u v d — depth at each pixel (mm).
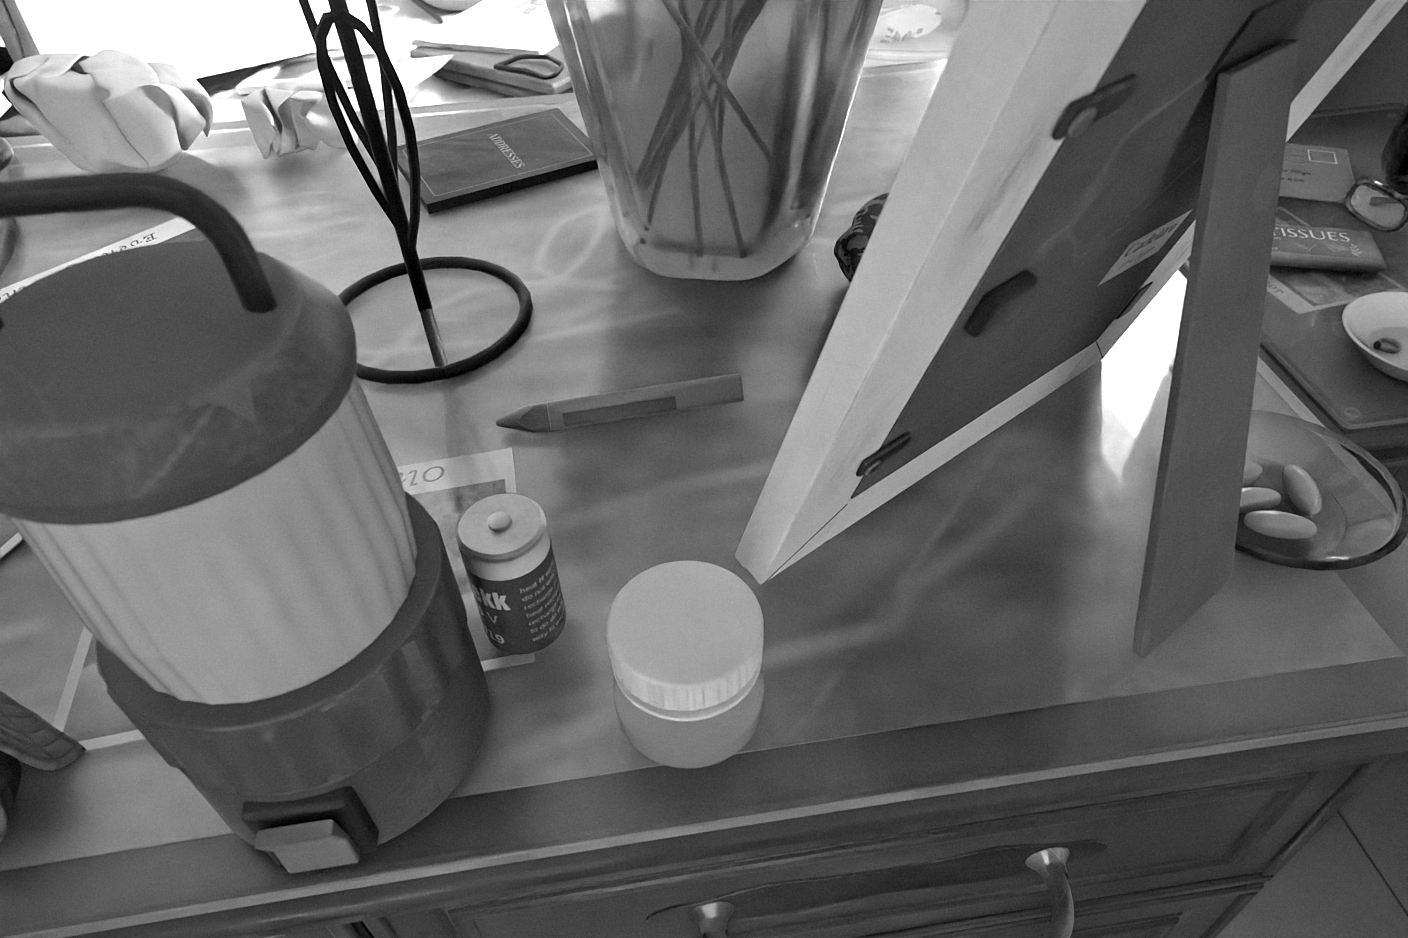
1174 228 297
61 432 158
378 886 262
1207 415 258
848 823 273
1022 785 278
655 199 445
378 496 209
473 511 278
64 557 177
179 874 262
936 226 180
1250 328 255
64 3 1124
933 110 168
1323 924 977
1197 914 433
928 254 186
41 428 158
